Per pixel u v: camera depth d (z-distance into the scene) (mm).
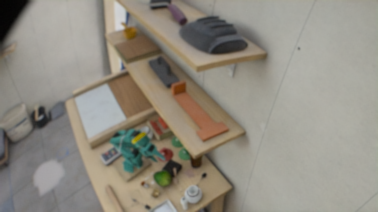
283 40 491
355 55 415
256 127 754
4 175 966
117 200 805
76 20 1020
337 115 535
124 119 988
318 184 718
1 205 881
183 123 713
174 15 462
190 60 417
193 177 1033
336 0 354
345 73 455
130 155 797
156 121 1086
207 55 445
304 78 527
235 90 713
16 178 1048
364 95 460
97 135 847
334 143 590
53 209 1192
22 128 1113
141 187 902
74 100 905
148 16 467
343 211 712
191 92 796
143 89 713
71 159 1424
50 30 843
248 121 763
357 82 451
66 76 1382
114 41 784
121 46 763
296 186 794
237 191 1117
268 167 838
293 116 625
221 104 808
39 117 1233
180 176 1008
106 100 986
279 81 580
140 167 923
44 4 584
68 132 1493
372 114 476
